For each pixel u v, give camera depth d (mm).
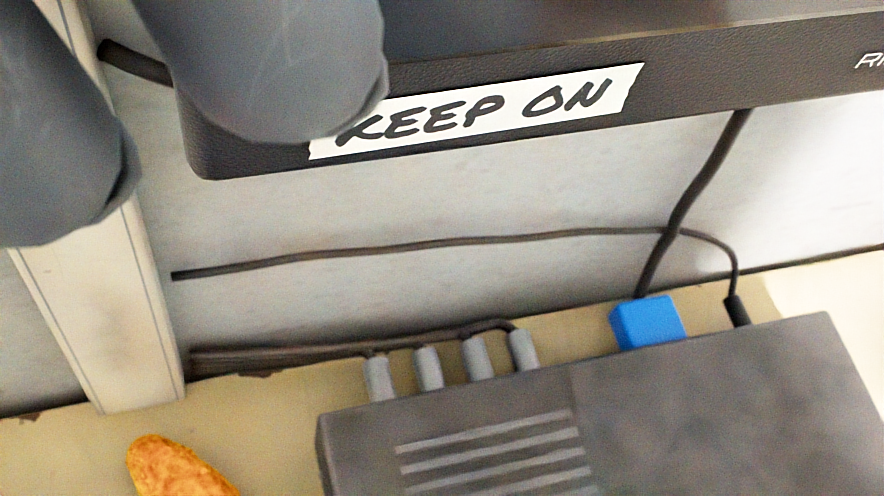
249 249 356
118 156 80
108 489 406
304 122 74
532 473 393
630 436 408
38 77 72
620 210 417
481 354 434
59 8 198
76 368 363
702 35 177
